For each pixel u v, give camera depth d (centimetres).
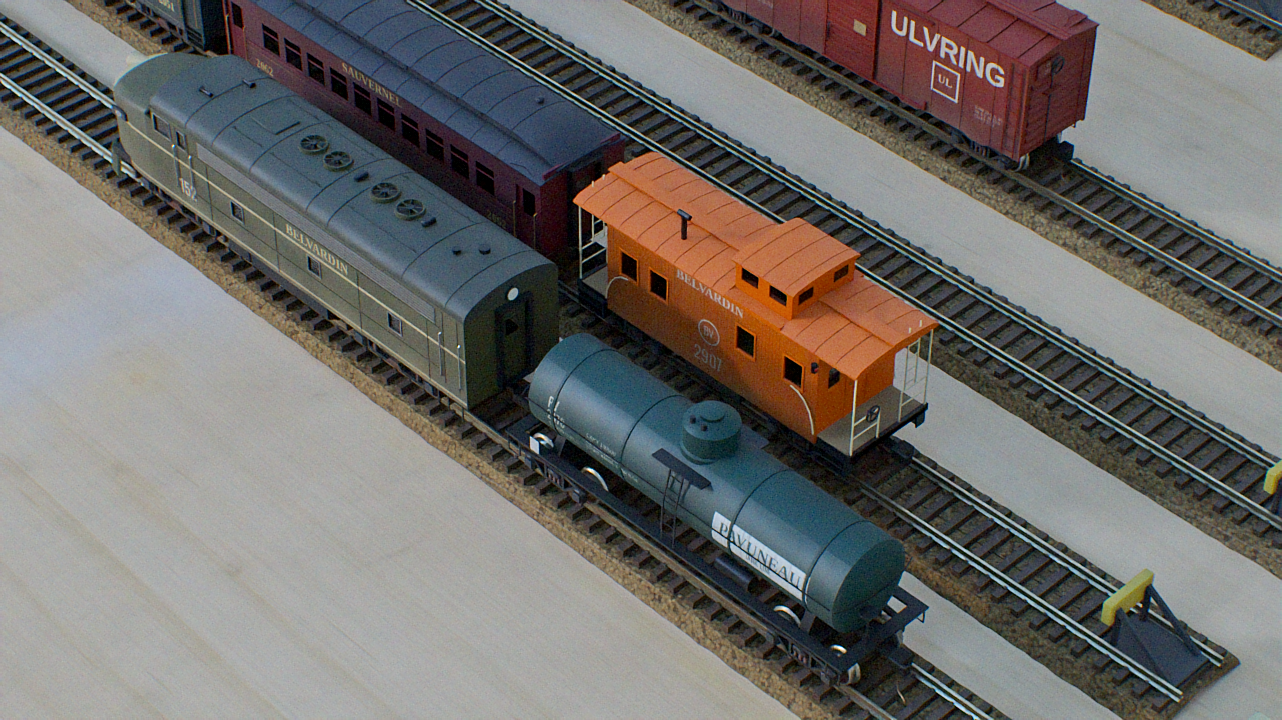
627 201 74.1
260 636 68.5
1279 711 66.7
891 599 69.7
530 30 89.3
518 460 72.8
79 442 74.3
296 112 76.7
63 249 81.1
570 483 70.6
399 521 71.9
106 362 77.0
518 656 68.0
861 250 80.2
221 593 69.7
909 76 83.4
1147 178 84.3
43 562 70.6
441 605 69.4
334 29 81.0
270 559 70.7
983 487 73.1
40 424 74.8
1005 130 81.3
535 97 77.3
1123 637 67.6
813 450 72.2
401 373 75.6
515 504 72.4
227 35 84.9
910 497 72.1
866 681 66.5
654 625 68.9
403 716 66.4
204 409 75.4
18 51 88.4
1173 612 69.4
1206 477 72.1
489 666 67.7
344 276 73.8
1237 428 75.0
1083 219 81.6
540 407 69.7
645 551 70.0
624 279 74.5
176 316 78.6
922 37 82.1
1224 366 77.2
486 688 67.2
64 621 68.9
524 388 73.0
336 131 76.0
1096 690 66.9
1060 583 69.5
